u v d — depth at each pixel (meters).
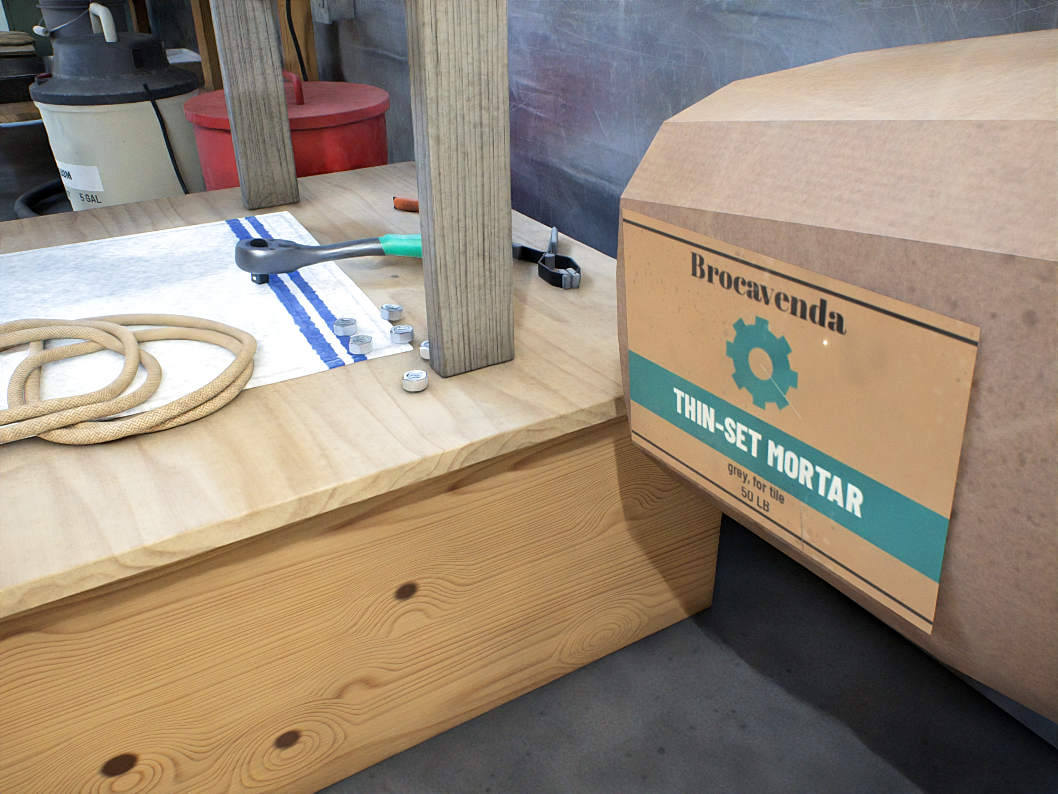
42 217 1.078
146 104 1.733
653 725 0.779
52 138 1.778
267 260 0.846
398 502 0.645
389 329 0.777
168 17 2.905
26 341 0.731
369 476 0.583
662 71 0.947
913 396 0.319
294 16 1.688
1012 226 0.282
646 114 0.987
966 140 0.305
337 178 1.222
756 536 1.011
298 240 0.988
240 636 0.620
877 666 0.837
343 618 0.662
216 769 0.657
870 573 0.367
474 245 0.662
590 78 1.057
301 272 0.901
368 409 0.657
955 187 0.302
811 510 0.386
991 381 0.294
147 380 0.673
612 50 1.009
